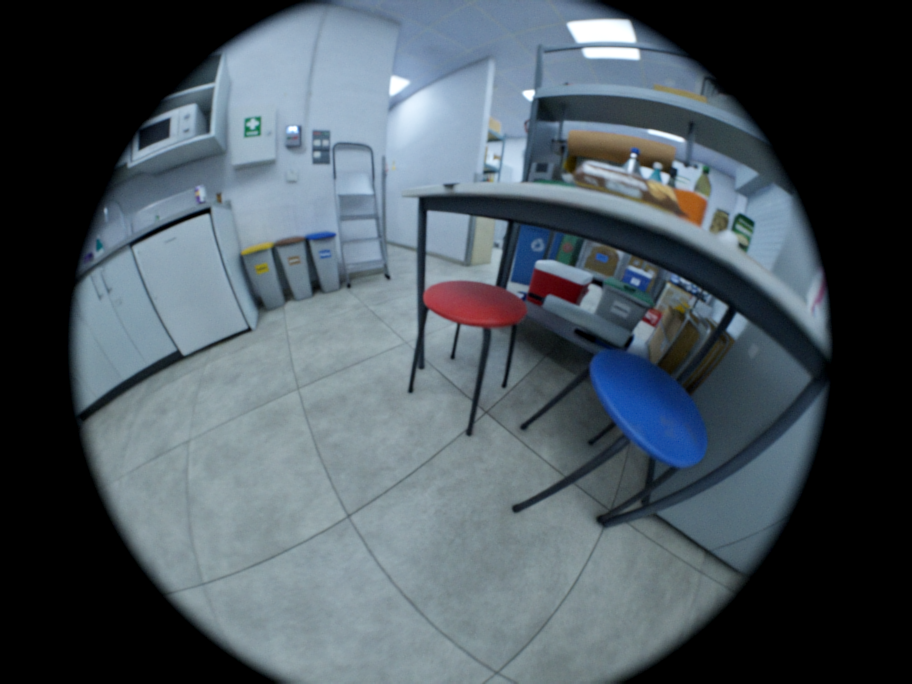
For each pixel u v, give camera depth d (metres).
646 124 0.333
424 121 1.938
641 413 0.244
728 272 0.109
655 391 0.290
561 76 0.912
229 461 0.408
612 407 0.259
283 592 0.179
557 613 0.204
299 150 0.892
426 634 0.179
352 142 1.121
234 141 0.476
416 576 0.306
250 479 0.394
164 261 0.393
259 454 0.470
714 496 0.186
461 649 0.147
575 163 0.771
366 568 0.302
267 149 0.686
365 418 0.673
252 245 1.076
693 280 0.370
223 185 0.656
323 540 0.334
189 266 0.535
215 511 0.260
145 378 0.449
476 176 1.913
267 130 0.588
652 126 0.321
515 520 0.438
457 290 0.585
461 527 0.421
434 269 2.390
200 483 0.297
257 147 0.625
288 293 1.497
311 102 0.673
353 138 1.101
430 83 1.478
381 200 1.639
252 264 0.991
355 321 1.215
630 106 0.284
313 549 0.306
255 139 0.575
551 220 0.284
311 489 0.438
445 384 0.854
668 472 0.242
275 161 0.835
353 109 0.911
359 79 0.719
